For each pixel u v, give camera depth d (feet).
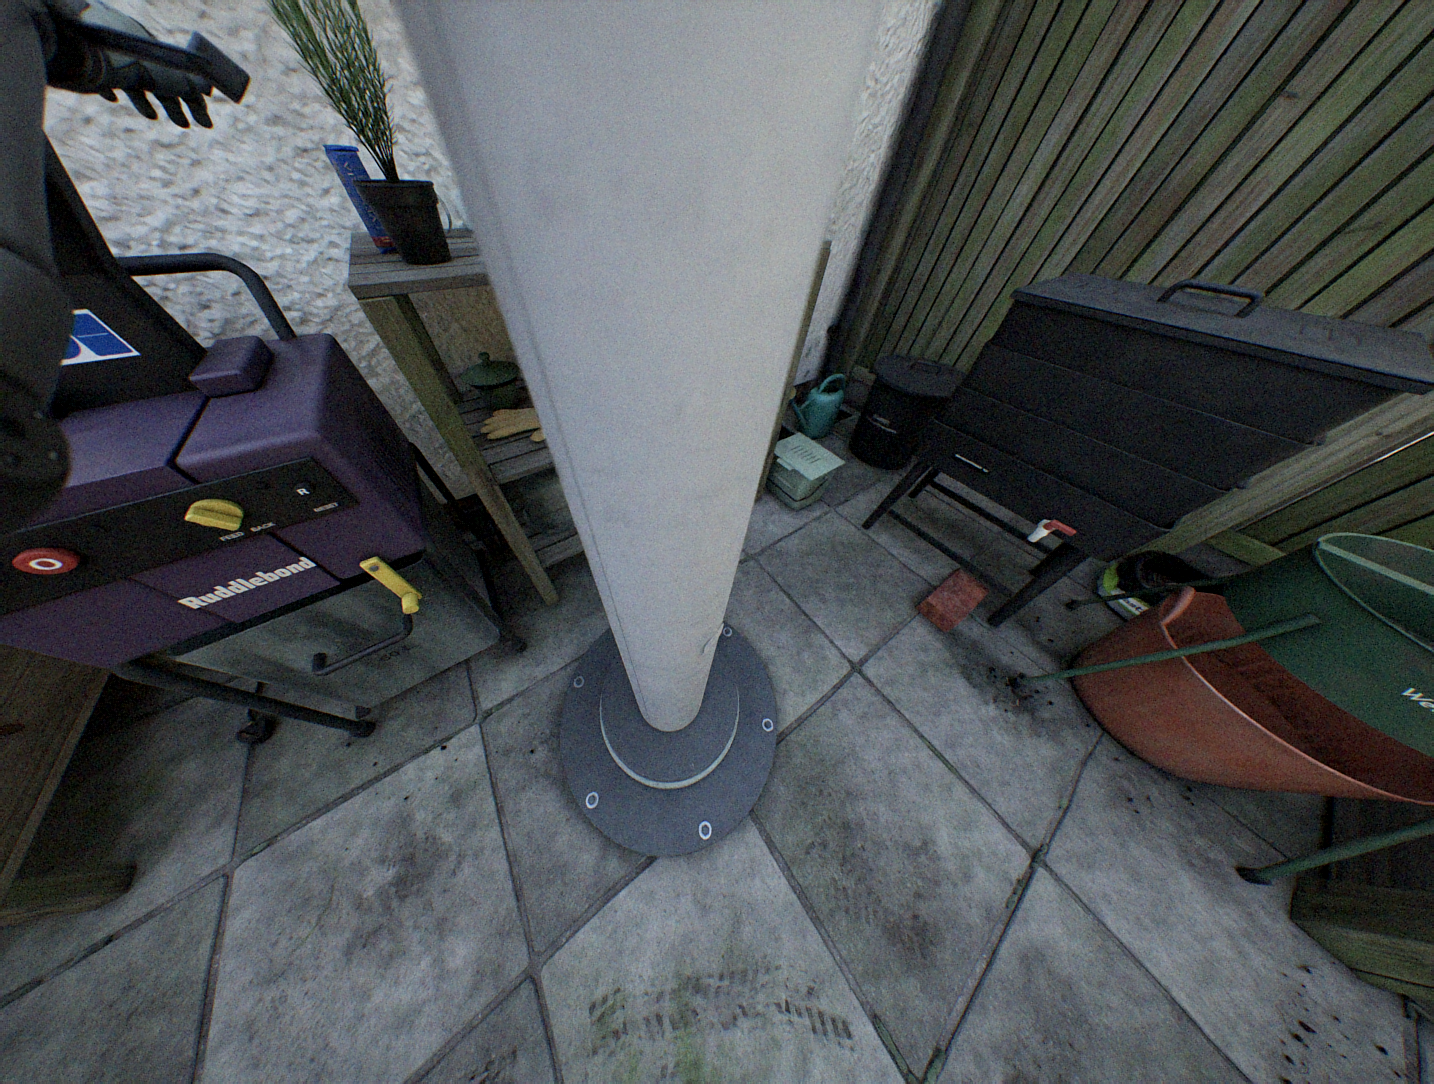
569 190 0.287
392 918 1.994
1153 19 2.764
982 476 2.940
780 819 2.353
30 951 1.874
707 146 0.270
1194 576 3.533
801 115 0.284
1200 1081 1.715
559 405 0.478
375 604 1.996
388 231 1.464
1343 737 2.255
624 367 0.399
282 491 1.351
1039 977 1.921
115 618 1.318
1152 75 2.860
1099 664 2.530
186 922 1.962
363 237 1.978
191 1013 1.758
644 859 2.207
